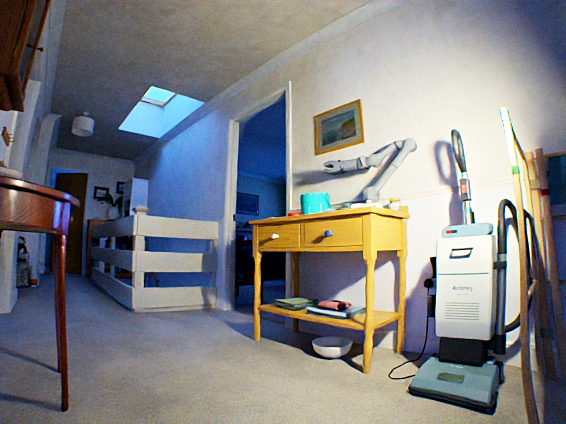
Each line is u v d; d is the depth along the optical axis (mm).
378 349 1625
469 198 1167
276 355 1607
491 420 752
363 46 2009
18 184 657
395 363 1364
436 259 1172
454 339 1048
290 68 2597
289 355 1606
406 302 1601
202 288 2967
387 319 1434
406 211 1642
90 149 5054
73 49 2263
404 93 1745
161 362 1381
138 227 2613
